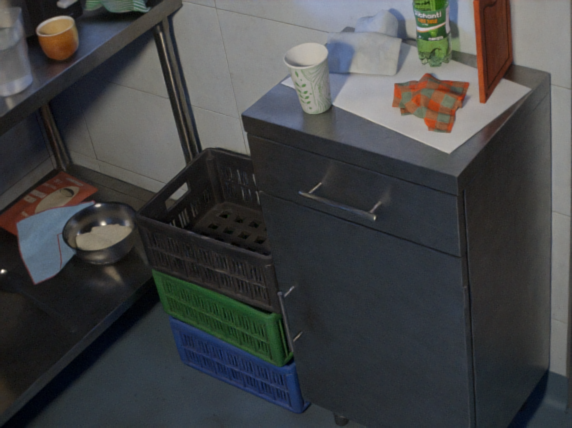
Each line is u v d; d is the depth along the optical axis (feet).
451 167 5.726
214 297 8.031
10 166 9.897
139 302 9.766
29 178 10.133
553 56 6.249
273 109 6.440
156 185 9.724
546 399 8.101
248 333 8.036
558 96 6.401
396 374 7.067
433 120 6.042
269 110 6.439
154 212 8.154
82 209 9.141
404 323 6.686
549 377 7.970
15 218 9.430
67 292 8.743
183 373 8.974
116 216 9.206
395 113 6.194
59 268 8.996
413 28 6.799
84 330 8.349
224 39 7.976
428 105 6.087
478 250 6.156
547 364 7.829
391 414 7.390
